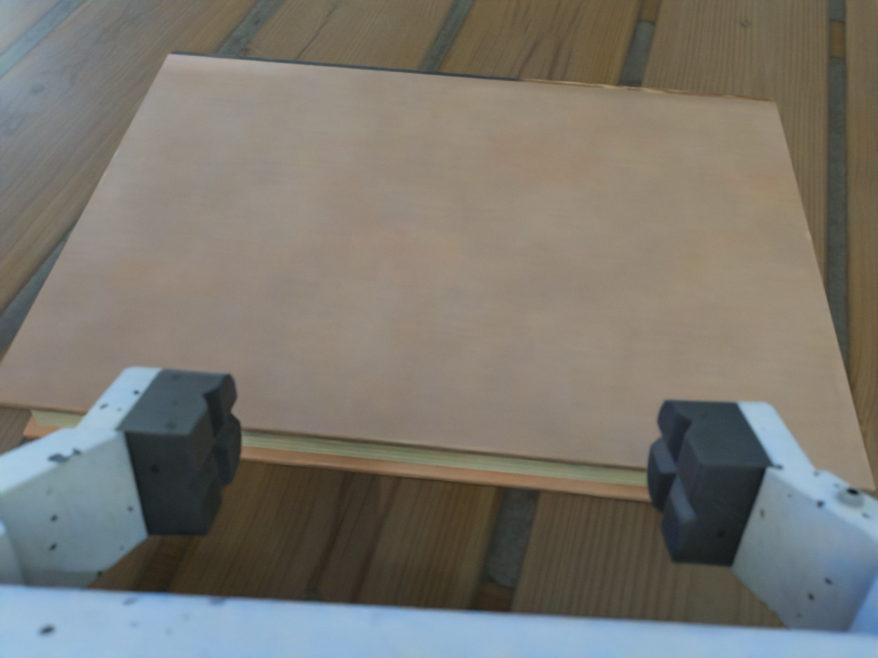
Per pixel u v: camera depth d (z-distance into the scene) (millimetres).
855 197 264
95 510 84
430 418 180
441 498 194
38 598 53
